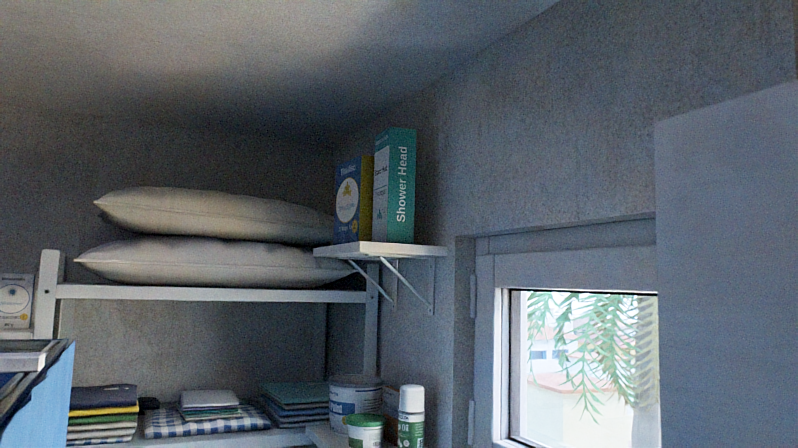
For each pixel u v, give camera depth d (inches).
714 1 25.53
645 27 29.00
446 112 47.57
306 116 61.73
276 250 54.72
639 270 29.38
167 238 52.36
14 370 23.05
